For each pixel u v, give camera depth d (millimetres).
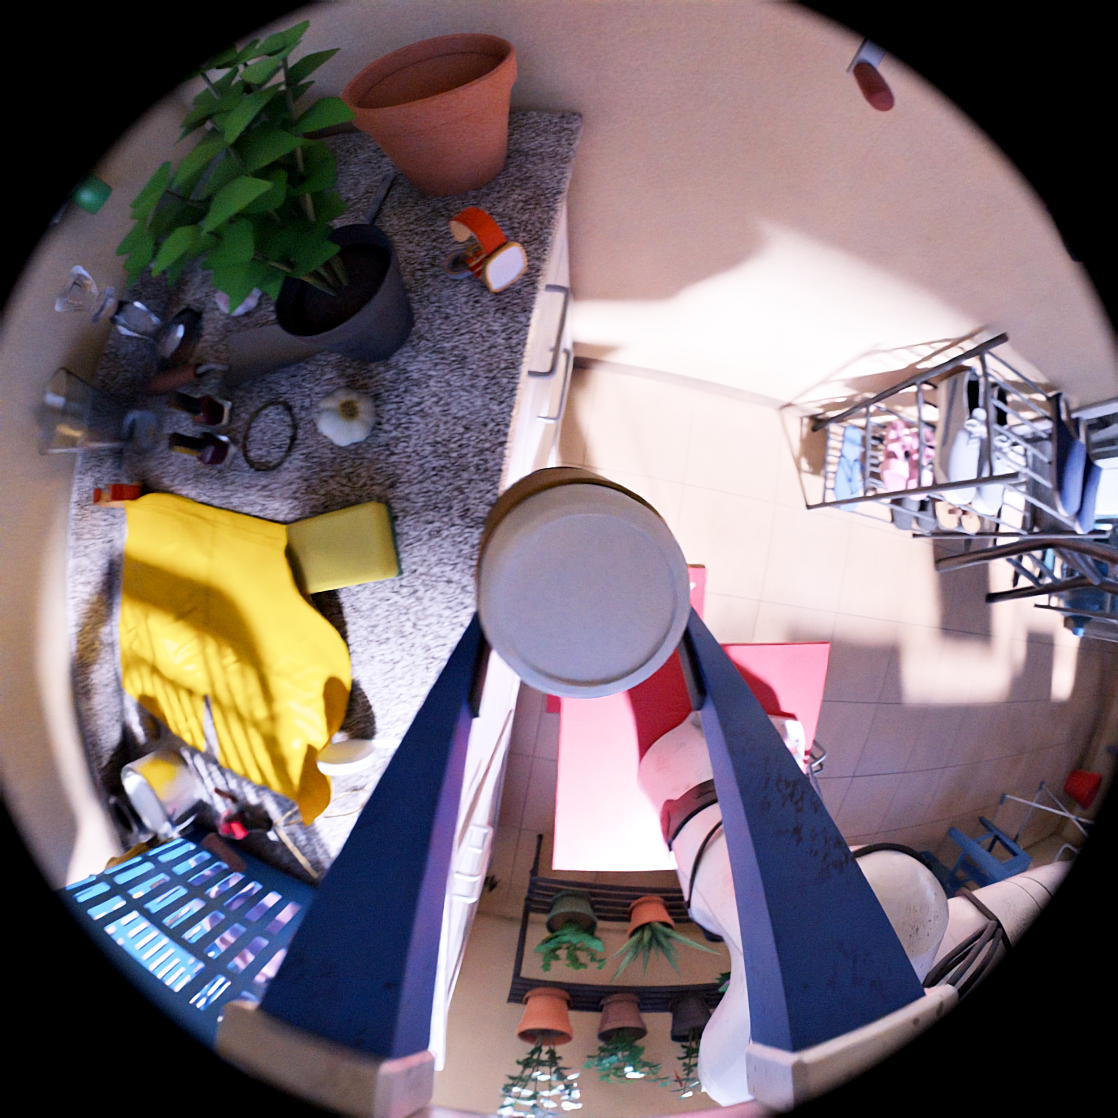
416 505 321
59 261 155
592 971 982
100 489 286
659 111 292
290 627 327
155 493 327
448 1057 563
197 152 75
